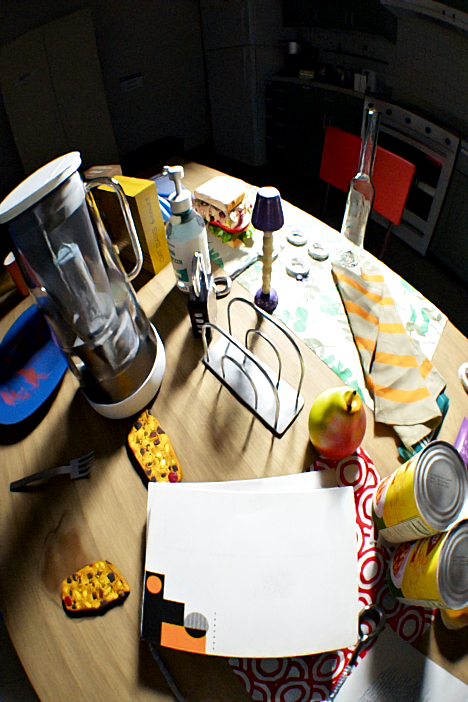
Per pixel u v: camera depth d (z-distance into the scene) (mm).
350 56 1539
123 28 1448
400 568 187
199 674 169
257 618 174
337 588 181
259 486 256
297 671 160
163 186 674
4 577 196
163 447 307
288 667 167
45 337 425
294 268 461
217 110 2408
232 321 416
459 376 328
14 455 303
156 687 155
